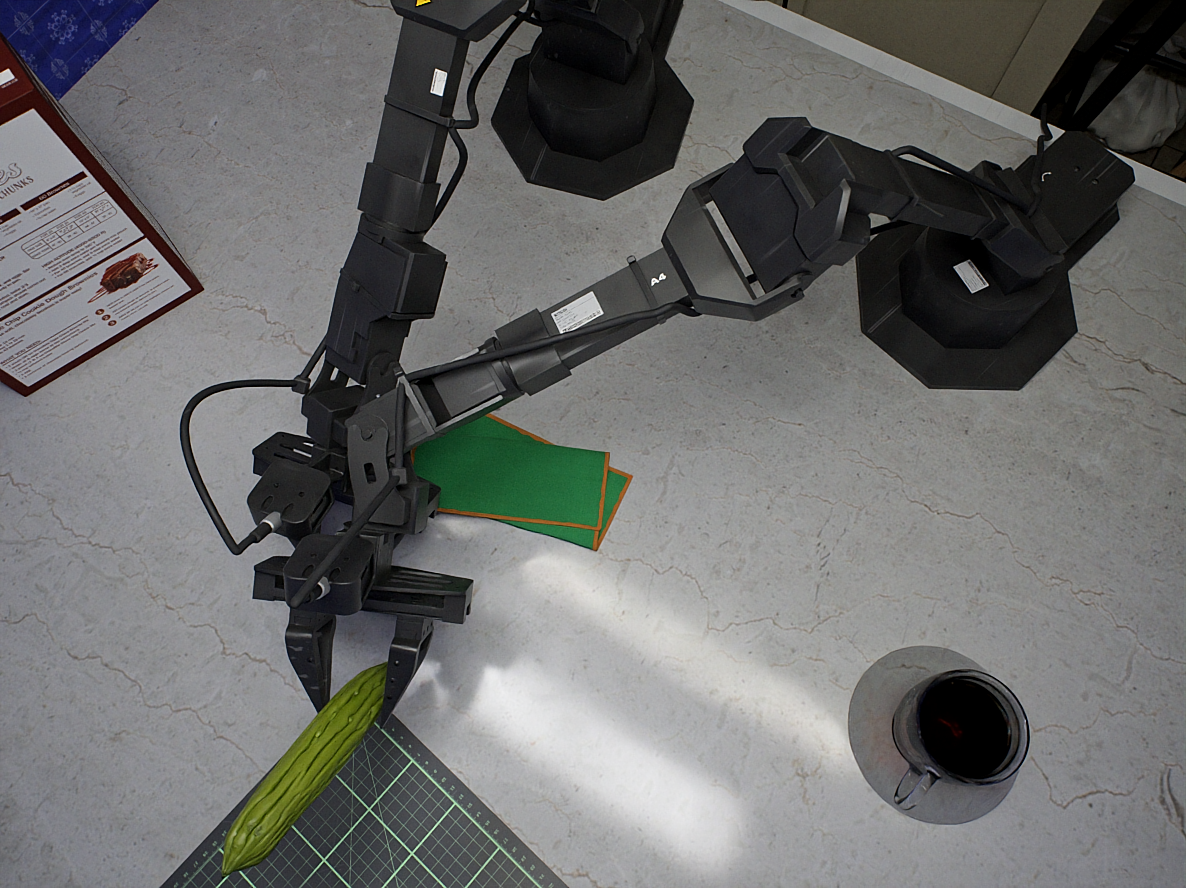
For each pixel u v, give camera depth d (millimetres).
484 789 743
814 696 764
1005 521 813
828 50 1000
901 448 839
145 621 796
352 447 614
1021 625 781
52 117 669
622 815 735
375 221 626
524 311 895
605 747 753
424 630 638
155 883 724
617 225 928
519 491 826
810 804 735
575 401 861
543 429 852
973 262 811
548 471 831
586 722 760
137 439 855
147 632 792
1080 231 853
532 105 936
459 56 595
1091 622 781
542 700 767
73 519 829
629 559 807
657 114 963
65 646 790
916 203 602
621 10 804
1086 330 877
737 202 596
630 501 826
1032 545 805
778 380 865
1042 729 752
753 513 820
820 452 839
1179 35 1868
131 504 833
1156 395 853
